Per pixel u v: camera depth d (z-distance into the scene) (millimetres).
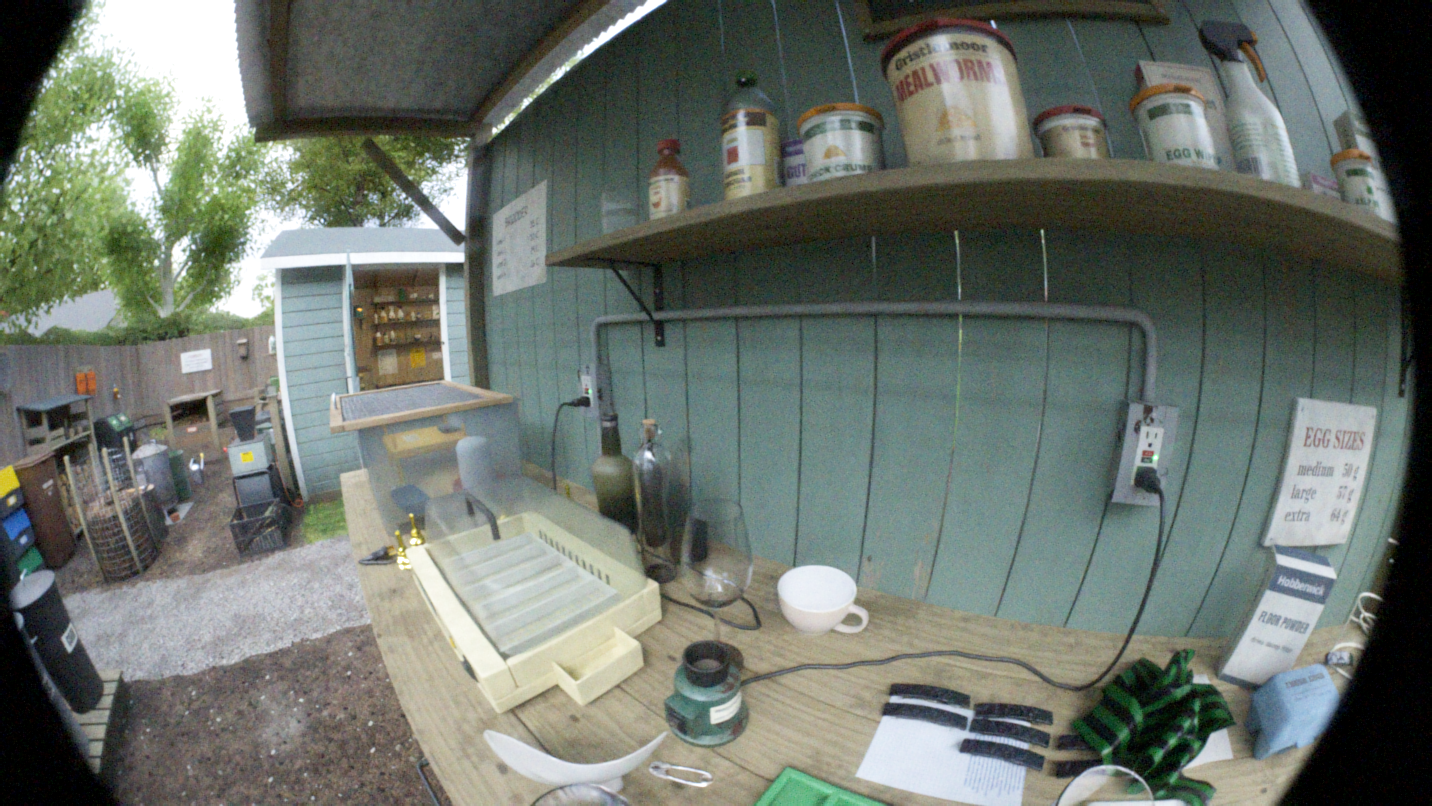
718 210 435
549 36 843
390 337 4916
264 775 339
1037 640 357
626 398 893
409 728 840
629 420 897
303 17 385
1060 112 242
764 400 665
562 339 1038
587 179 900
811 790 240
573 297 984
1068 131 245
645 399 858
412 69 821
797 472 641
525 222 1117
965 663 366
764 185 504
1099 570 331
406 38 669
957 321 455
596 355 917
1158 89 135
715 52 618
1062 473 375
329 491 2581
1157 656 214
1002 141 256
